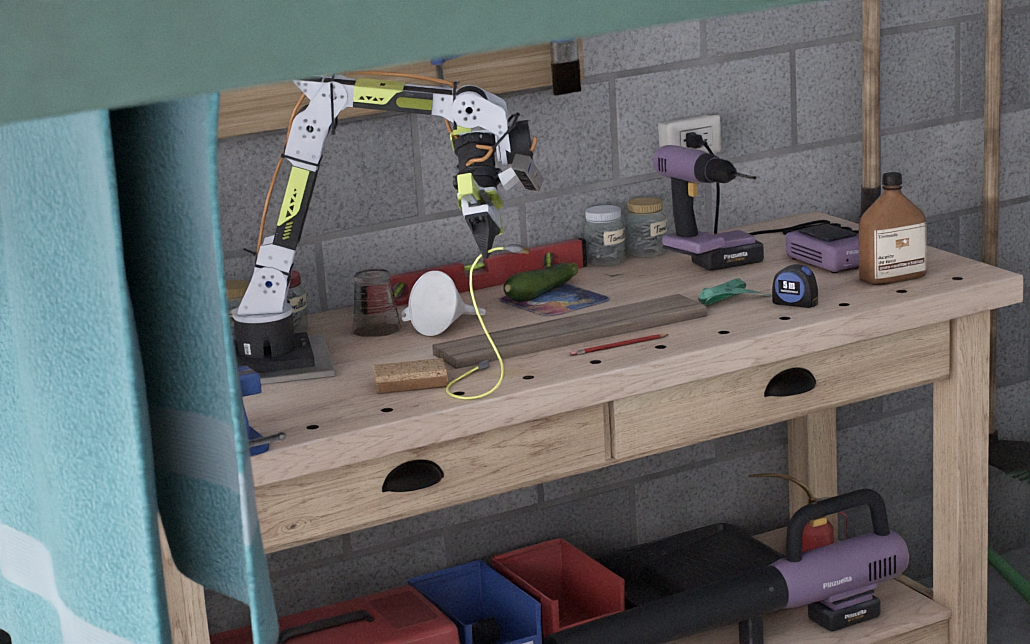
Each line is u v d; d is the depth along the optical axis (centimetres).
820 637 359.9
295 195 314.2
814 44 389.3
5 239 109.2
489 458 312.2
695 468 400.8
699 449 400.0
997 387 433.6
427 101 309.0
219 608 358.6
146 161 102.6
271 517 297.0
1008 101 415.4
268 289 318.7
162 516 113.5
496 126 310.0
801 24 386.6
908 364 347.5
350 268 354.4
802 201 397.0
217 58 62.2
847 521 422.7
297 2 63.0
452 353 319.9
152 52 61.2
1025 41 413.6
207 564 110.4
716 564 382.6
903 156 406.1
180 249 103.1
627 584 385.6
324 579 367.2
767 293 346.5
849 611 362.1
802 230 363.3
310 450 291.0
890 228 344.2
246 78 62.8
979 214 419.1
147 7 60.8
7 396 120.6
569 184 371.2
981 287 343.5
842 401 344.4
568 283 360.0
